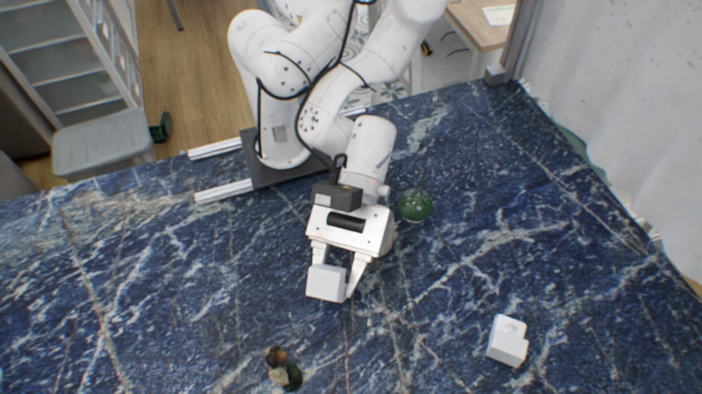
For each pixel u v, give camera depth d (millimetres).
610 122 892
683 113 745
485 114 1068
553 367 725
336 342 761
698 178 748
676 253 814
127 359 754
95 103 2105
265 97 815
